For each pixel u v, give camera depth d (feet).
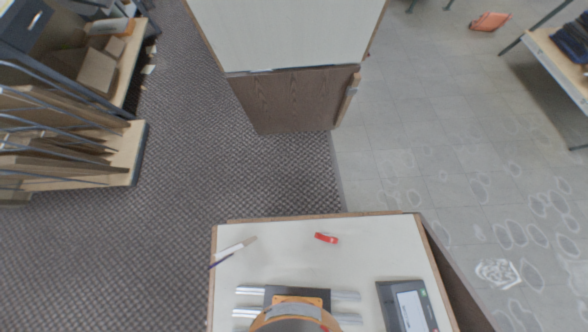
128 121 5.292
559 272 3.710
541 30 5.132
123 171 4.492
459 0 7.108
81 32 6.139
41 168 3.269
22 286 4.070
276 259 1.860
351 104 5.502
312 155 4.935
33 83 4.495
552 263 3.772
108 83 4.986
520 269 3.759
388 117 5.271
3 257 4.320
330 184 4.612
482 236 4.017
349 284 1.751
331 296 1.677
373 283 1.745
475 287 3.681
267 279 1.798
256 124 4.619
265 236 1.947
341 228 1.941
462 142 4.873
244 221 2.120
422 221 2.145
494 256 3.866
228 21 2.126
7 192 4.501
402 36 6.502
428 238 2.148
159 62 6.583
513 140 4.827
